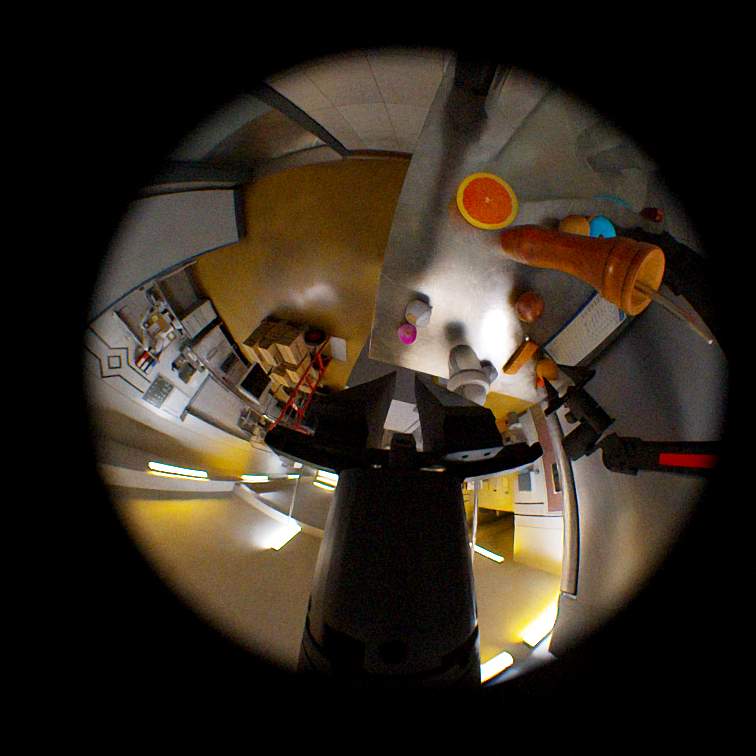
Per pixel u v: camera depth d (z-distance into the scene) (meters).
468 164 0.056
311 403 2.657
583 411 0.139
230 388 1.739
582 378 0.165
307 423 2.583
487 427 0.058
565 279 0.135
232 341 1.747
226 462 1.610
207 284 0.680
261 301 1.097
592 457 0.163
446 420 0.059
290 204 0.416
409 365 0.384
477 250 0.159
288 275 0.907
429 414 0.083
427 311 0.222
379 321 0.290
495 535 1.773
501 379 0.380
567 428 0.301
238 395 1.999
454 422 0.059
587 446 0.109
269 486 2.408
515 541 0.956
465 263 0.180
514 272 0.168
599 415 0.104
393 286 0.229
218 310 1.102
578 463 0.203
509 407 2.254
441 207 0.118
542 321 0.217
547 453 1.450
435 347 0.327
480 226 0.109
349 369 1.910
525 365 0.322
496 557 0.888
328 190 0.408
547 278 0.151
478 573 0.656
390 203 0.529
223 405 1.818
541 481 1.298
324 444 0.052
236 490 1.106
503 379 0.379
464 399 0.071
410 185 0.096
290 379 1.612
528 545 0.715
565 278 0.134
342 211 0.553
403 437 0.058
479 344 0.300
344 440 0.060
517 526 1.151
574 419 0.182
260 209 0.346
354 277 0.968
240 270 0.733
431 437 0.077
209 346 1.079
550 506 0.890
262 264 0.761
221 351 1.390
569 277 0.128
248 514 0.817
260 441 3.344
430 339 0.311
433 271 0.200
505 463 0.061
